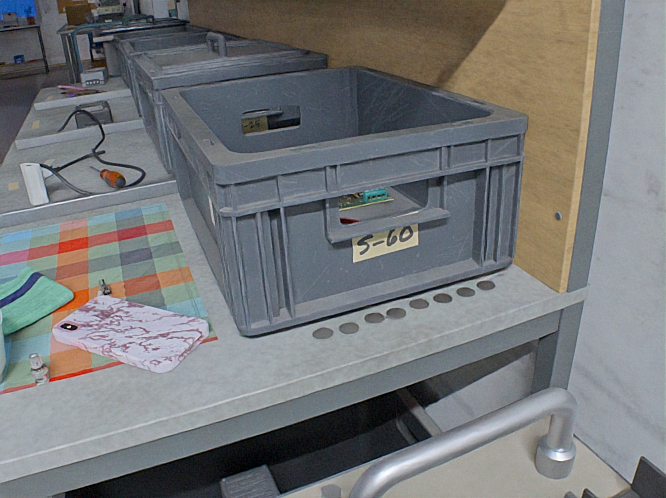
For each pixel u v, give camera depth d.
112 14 4.873
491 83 0.569
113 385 0.452
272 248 0.480
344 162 0.455
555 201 0.519
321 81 0.816
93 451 0.401
